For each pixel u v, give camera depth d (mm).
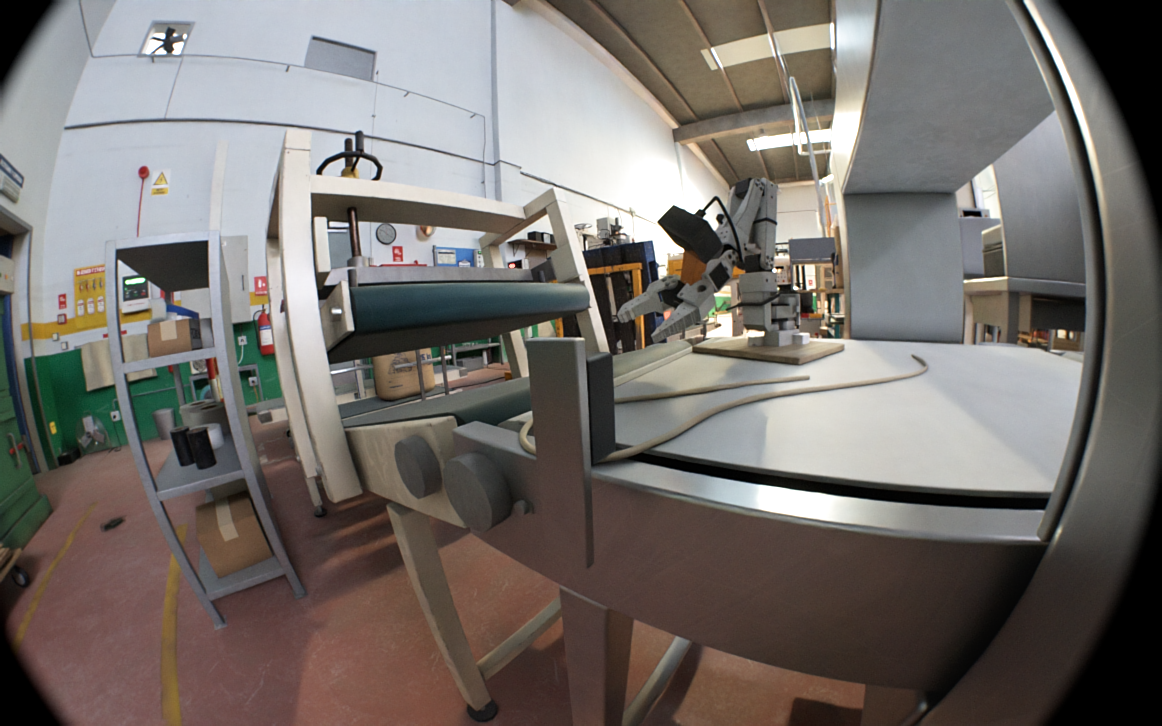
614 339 2419
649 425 220
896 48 119
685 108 9884
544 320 953
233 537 641
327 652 547
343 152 607
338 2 2544
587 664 197
